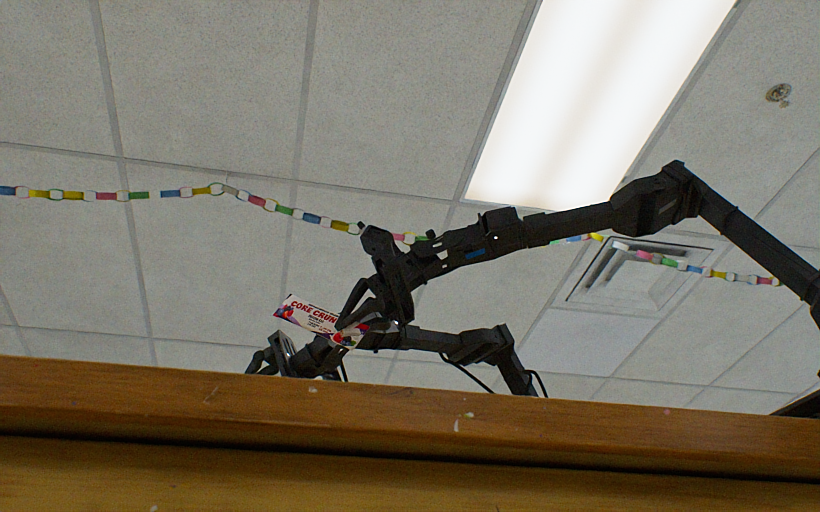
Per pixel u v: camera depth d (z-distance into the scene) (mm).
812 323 3318
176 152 2342
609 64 2099
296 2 1907
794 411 681
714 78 2147
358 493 559
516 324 3264
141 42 1997
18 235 2666
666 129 2310
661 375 3708
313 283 2963
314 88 2142
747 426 621
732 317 3256
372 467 574
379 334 1116
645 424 599
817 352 3544
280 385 549
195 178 2442
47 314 3105
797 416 691
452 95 2174
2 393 498
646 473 628
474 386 3760
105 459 533
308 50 2030
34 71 2066
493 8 1935
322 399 549
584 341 3405
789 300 3154
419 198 2549
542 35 2012
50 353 3378
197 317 3151
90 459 531
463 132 2299
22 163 2366
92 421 531
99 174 2416
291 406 540
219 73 2089
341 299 3063
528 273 2941
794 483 653
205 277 2906
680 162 985
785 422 633
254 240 2722
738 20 1985
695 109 2244
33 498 505
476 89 2159
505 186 2515
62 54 2022
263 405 535
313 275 2917
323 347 1082
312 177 2452
